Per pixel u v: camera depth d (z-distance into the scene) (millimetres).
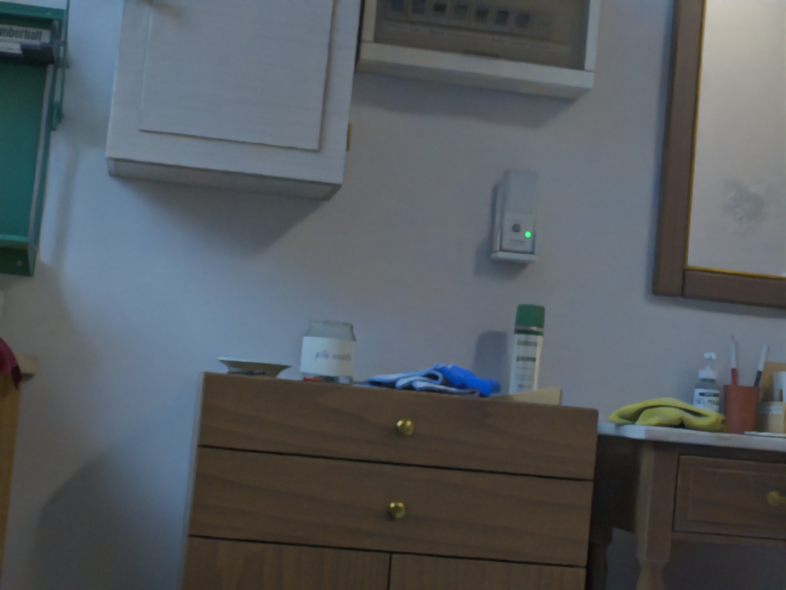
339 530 2155
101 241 2422
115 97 2253
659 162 2584
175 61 2269
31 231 2370
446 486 2184
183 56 2271
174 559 2408
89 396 2402
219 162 2273
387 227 2499
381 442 2173
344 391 2169
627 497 2292
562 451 2216
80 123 2428
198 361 2434
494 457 2199
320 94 2302
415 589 2167
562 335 2536
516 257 2481
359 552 2158
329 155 2301
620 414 2282
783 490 2224
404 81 2520
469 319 2512
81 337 2406
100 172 2428
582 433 2223
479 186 2530
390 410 2178
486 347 2514
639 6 2597
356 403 2171
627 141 2578
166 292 2433
